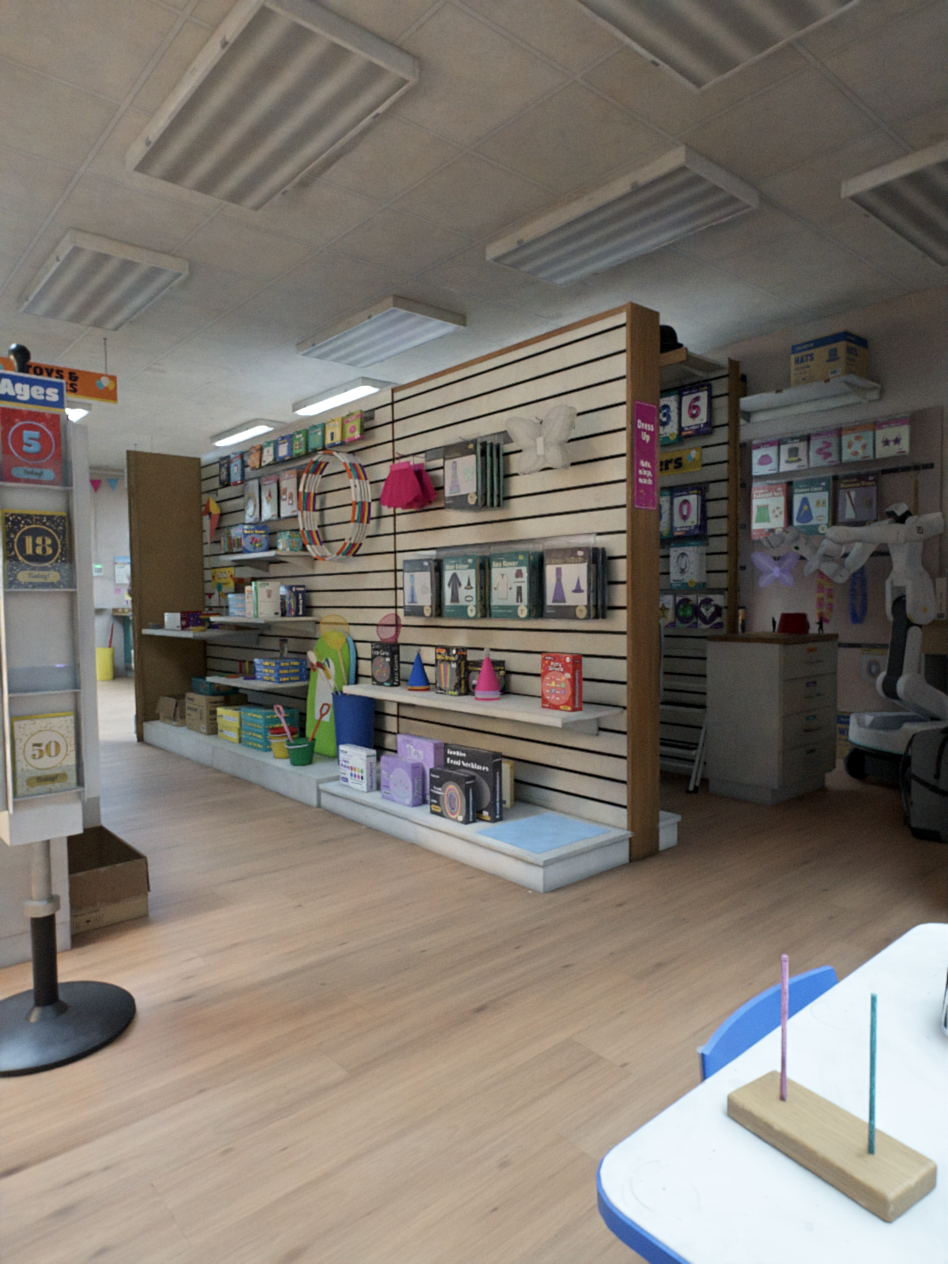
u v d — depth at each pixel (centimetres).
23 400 182.1
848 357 493.9
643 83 288.8
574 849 291.7
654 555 317.1
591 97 296.6
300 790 414.1
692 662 452.6
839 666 538.0
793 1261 55.1
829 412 537.4
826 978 98.9
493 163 340.9
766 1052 80.2
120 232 400.3
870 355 515.6
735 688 407.2
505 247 409.2
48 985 194.3
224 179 337.3
